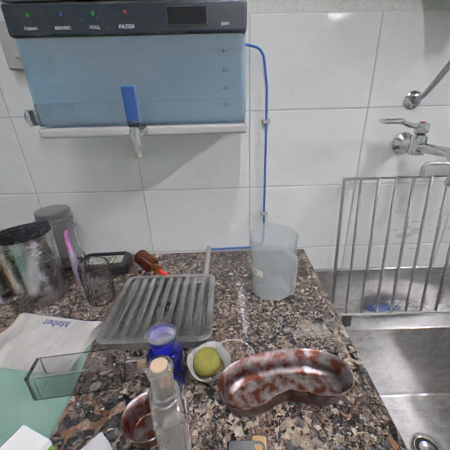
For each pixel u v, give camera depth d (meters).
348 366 0.485
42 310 0.636
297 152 0.750
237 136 0.730
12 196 0.784
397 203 0.819
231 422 0.405
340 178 0.784
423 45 0.653
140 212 0.813
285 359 0.476
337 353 0.510
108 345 0.517
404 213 0.833
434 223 0.849
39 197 0.787
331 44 0.648
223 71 0.470
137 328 0.551
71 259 0.676
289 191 0.796
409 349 0.910
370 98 0.698
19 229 0.660
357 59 0.662
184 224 0.832
